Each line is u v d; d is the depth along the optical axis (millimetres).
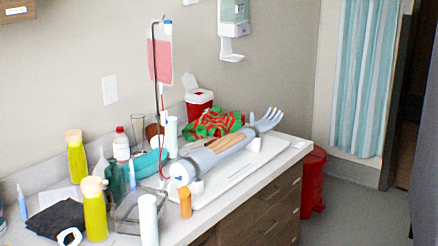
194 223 1496
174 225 1488
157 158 1890
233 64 2496
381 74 2896
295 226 2171
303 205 2934
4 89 1517
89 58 1753
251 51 2603
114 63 1853
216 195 1618
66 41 1658
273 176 1812
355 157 3331
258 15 2576
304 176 2869
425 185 2182
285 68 2952
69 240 1401
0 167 1570
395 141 3154
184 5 2092
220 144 1727
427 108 2368
